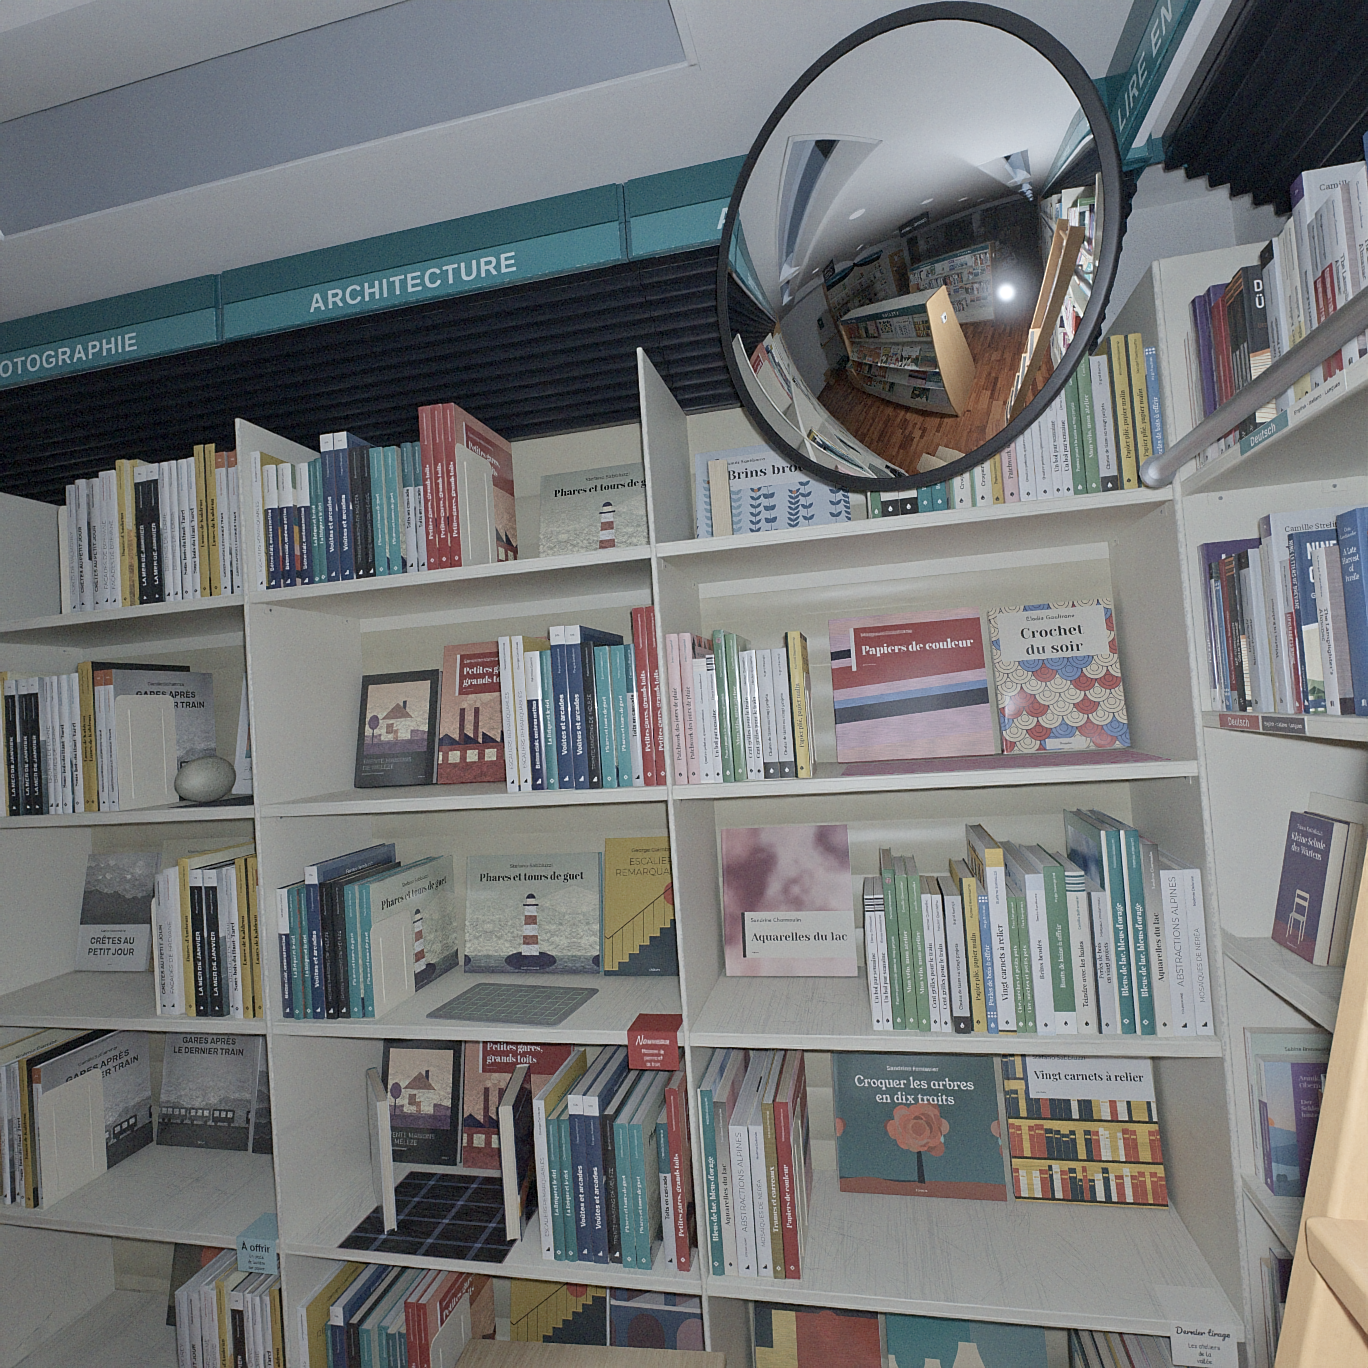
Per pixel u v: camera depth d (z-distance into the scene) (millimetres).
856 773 1292
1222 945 1121
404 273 1392
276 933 1494
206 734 1796
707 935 1481
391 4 992
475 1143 1659
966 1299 1204
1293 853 1066
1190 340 1111
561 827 1701
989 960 1211
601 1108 1357
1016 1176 1428
